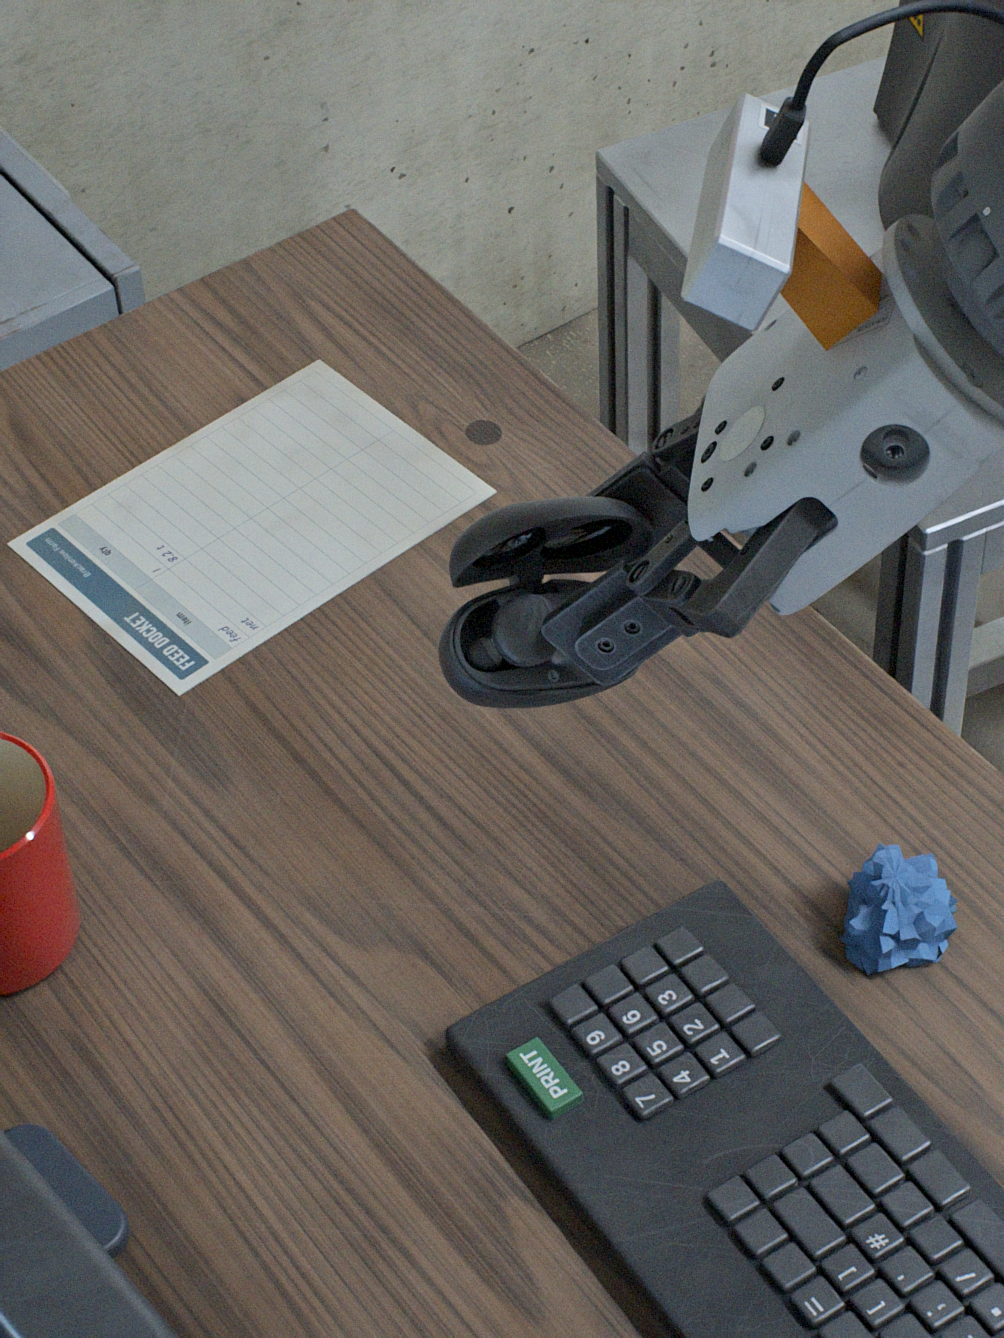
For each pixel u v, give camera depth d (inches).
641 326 69.60
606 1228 45.11
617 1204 45.39
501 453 58.73
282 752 53.19
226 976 49.60
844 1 105.07
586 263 105.05
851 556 33.85
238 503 57.91
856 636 94.81
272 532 57.28
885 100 66.89
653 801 52.04
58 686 54.57
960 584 59.55
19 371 61.07
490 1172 46.63
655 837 51.45
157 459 58.92
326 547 56.93
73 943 49.94
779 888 50.54
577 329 106.30
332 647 55.04
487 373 60.49
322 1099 47.74
